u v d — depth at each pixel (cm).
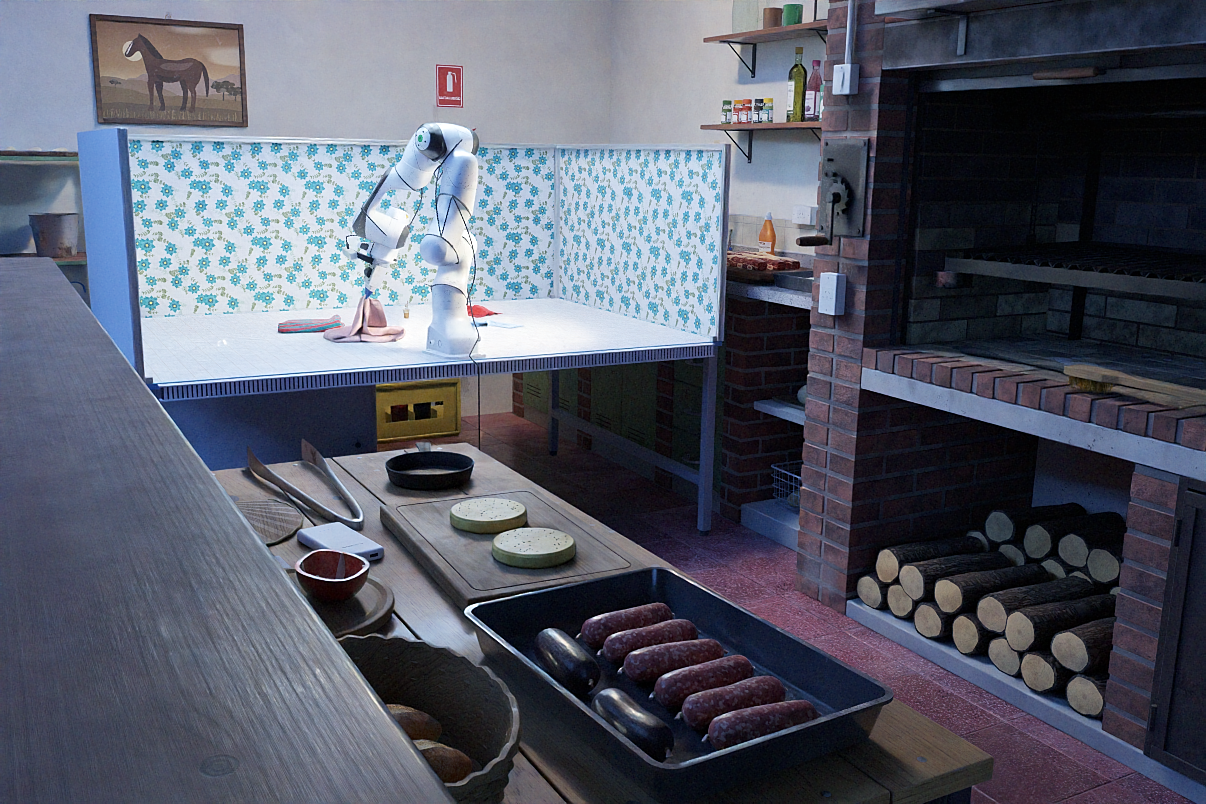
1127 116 287.8
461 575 139.9
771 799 96.6
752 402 412.8
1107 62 257.6
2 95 458.1
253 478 188.4
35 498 77.5
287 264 443.0
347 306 458.0
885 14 282.9
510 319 434.3
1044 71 264.9
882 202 313.9
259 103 507.0
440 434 540.6
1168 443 239.8
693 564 378.8
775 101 471.7
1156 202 316.6
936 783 100.9
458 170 343.1
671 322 420.6
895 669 303.1
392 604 132.0
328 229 448.1
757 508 414.3
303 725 47.5
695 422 440.0
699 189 396.5
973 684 295.2
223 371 322.2
